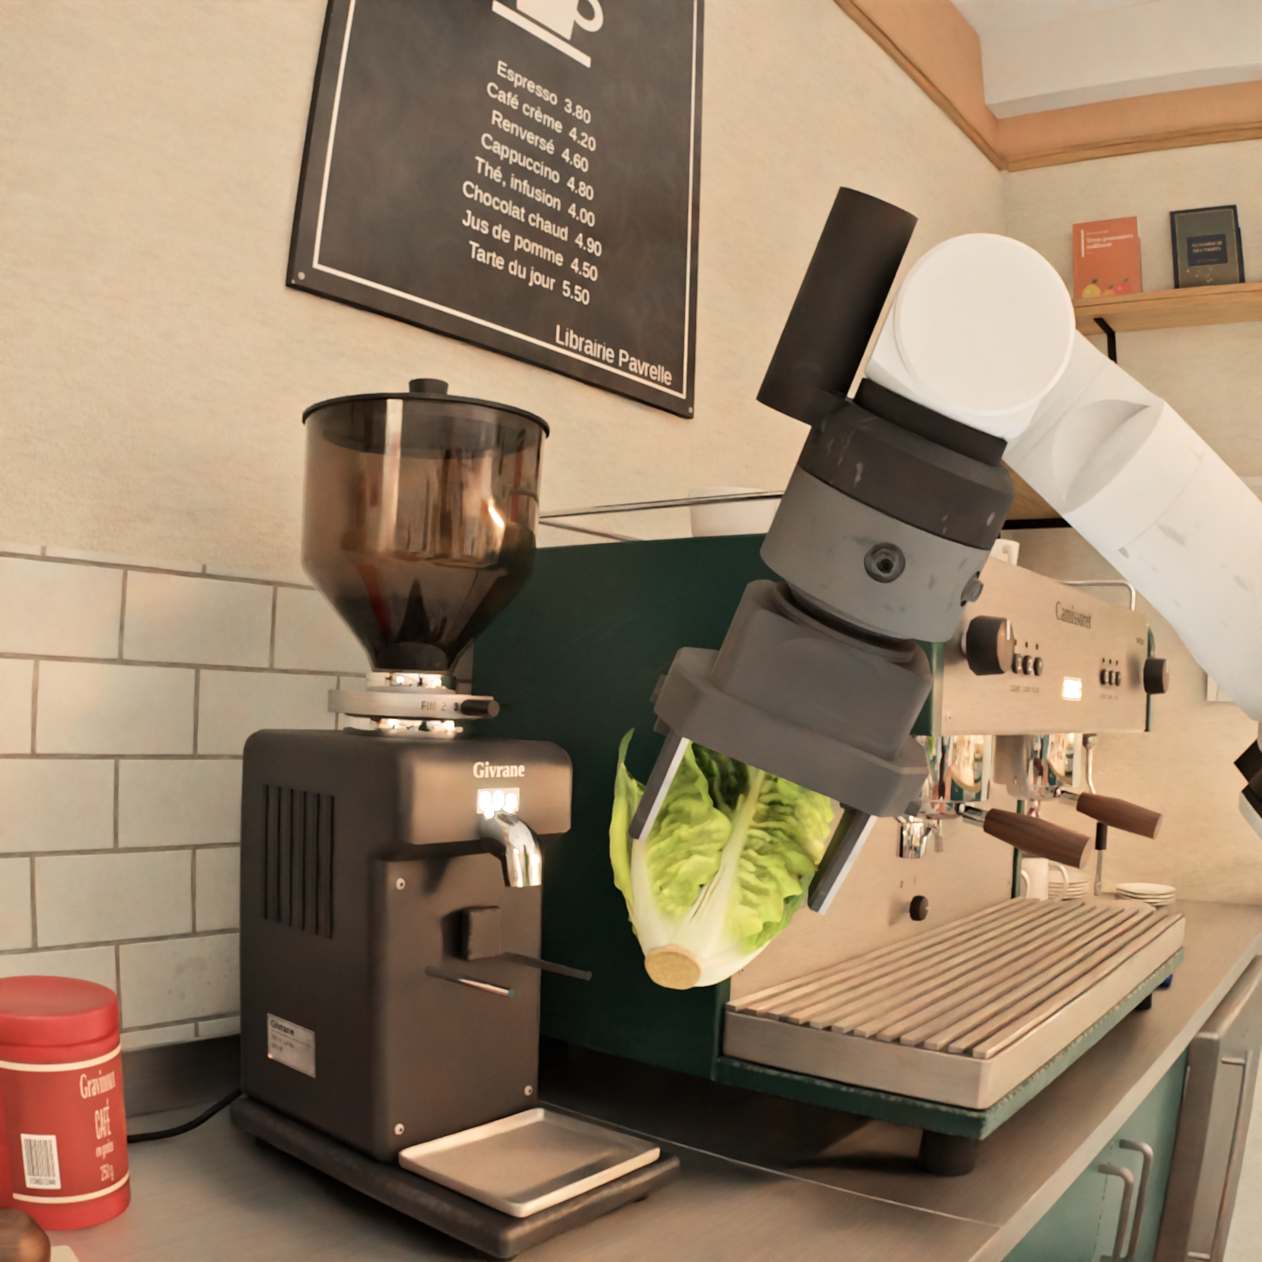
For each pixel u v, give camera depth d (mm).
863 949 1148
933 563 435
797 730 477
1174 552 422
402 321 1097
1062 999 941
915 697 467
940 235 2150
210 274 926
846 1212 773
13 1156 629
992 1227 735
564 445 1295
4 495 790
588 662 1032
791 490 462
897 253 432
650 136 1388
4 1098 630
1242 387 2119
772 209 1647
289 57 971
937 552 433
